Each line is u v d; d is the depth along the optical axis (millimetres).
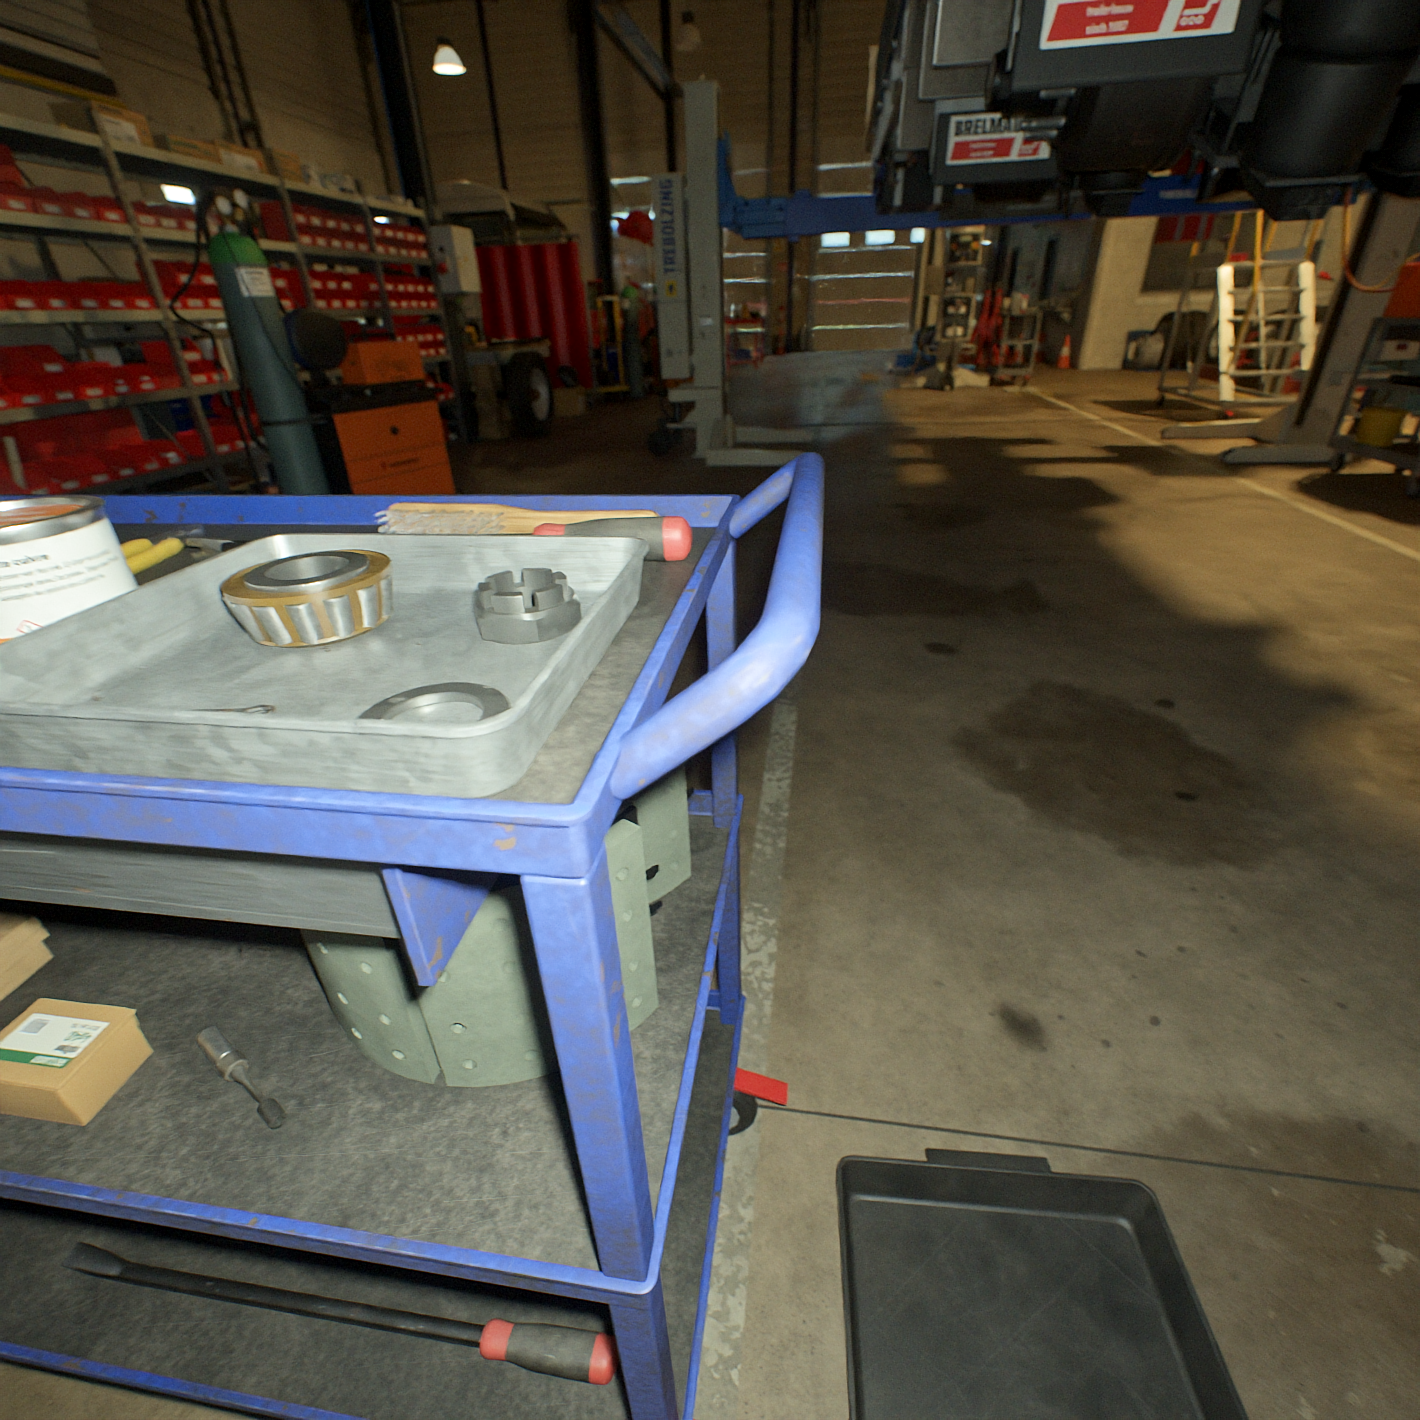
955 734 2060
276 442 3615
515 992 530
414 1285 756
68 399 3429
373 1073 586
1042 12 1406
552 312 9097
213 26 12341
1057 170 2564
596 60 10477
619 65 16856
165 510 788
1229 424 5955
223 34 12550
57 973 690
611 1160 369
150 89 11204
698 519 702
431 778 306
